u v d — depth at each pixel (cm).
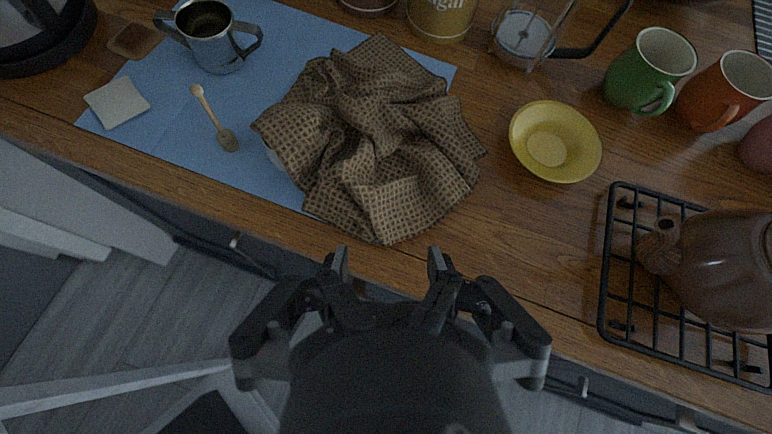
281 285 18.3
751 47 58.6
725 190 48.3
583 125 46.8
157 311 120.6
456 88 50.4
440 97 49.1
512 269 41.8
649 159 49.0
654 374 39.0
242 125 45.3
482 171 46.1
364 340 10.8
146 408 110.6
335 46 51.1
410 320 14.4
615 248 43.9
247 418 99.3
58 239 104.9
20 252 123.4
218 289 124.8
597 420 120.5
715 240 33.5
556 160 46.9
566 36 55.8
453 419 8.3
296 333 121.9
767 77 45.6
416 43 52.7
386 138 41.7
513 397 120.8
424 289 40.1
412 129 44.3
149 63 47.3
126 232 101.9
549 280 41.7
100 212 90.7
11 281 119.9
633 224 43.2
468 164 42.4
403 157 42.9
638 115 48.1
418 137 45.5
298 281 18.7
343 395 9.0
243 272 127.5
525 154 44.7
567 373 72.7
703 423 66.6
